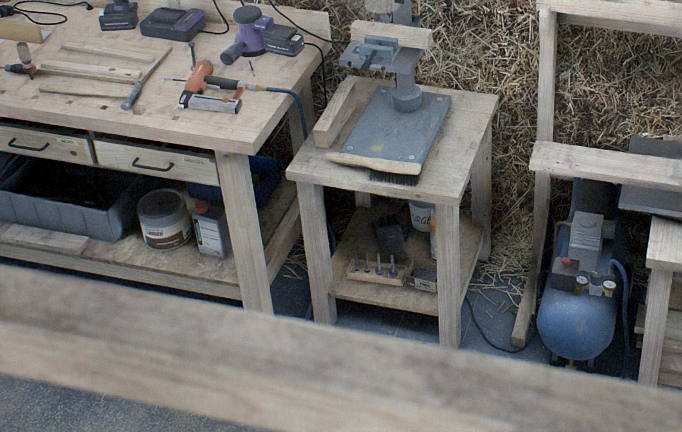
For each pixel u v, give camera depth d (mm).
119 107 2998
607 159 2989
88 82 3113
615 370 3244
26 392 3151
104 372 548
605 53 3197
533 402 507
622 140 3381
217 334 544
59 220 3422
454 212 2966
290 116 3480
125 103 2971
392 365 526
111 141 3031
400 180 2960
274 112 2983
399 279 3306
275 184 3664
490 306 3480
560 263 3048
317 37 3301
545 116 3252
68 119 2975
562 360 3278
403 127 3122
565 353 3099
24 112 3002
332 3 3351
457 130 3177
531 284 3512
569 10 2729
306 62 3223
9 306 560
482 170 3437
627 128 3348
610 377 3220
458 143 3118
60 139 3066
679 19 2666
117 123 2937
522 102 3377
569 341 3060
